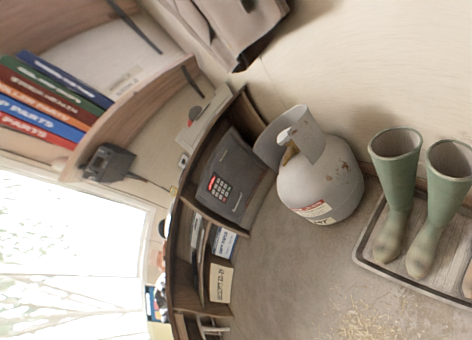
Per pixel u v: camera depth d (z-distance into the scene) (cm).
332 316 54.9
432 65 18.8
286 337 51.6
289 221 67.7
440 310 54.3
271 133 29.0
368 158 60.8
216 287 42.1
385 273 56.3
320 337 52.1
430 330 52.4
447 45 12.5
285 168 34.6
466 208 61.7
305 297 57.2
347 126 45.3
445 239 61.2
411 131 31.2
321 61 18.5
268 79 17.5
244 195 56.6
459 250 59.7
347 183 45.4
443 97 26.0
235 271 61.3
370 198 68.2
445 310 54.1
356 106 35.6
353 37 11.5
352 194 50.8
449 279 56.9
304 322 54.0
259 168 60.5
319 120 44.7
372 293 57.1
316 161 35.8
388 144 34.8
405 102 30.7
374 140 29.3
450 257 59.1
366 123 41.8
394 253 55.2
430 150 26.9
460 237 61.1
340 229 64.9
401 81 24.9
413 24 7.7
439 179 25.1
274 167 34.1
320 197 39.9
